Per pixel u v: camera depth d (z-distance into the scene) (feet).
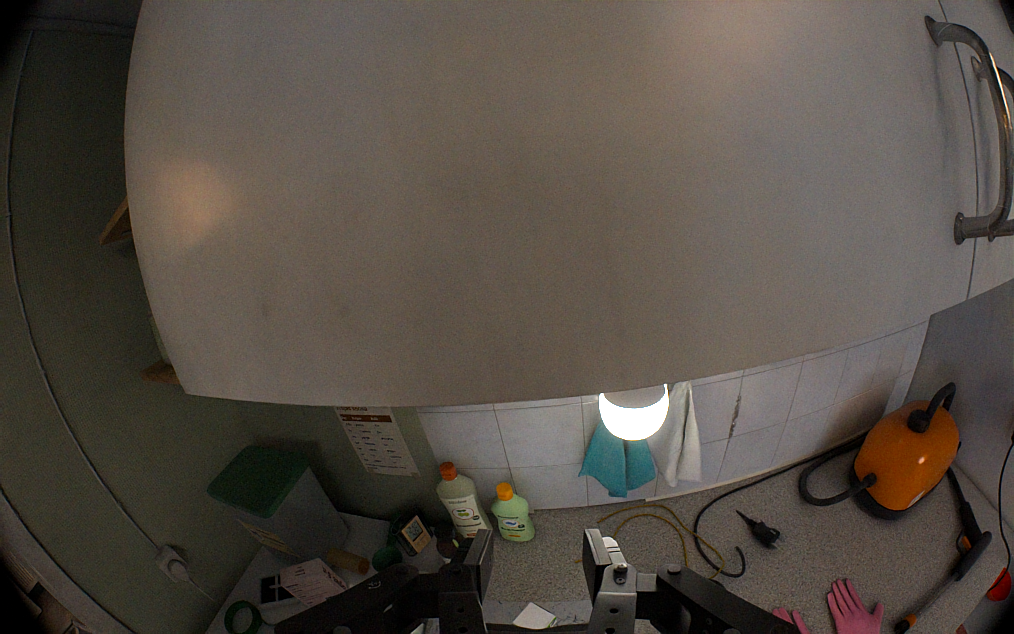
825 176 0.258
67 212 0.589
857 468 1.240
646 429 0.768
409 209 0.324
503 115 0.284
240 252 0.360
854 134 0.229
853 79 0.200
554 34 0.250
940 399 0.793
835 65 0.201
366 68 0.272
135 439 1.052
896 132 0.206
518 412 1.751
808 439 1.692
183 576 0.869
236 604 1.076
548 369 0.371
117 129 0.869
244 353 0.422
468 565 0.311
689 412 1.462
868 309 0.300
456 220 0.324
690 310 0.332
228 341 0.419
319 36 0.256
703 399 1.631
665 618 0.224
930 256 0.249
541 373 0.374
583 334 0.353
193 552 1.148
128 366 1.132
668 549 1.508
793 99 0.235
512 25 0.249
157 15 0.194
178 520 1.161
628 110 0.271
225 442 1.912
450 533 1.442
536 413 1.743
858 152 0.236
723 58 0.235
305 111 0.291
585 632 0.182
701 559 1.360
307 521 1.959
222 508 1.631
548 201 0.310
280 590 1.344
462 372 0.383
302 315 0.381
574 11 0.238
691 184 0.288
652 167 0.288
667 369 0.358
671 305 0.332
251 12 0.233
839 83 0.209
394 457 2.019
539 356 0.366
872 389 1.511
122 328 1.118
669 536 1.598
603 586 0.251
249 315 0.394
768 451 1.742
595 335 0.352
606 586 0.250
